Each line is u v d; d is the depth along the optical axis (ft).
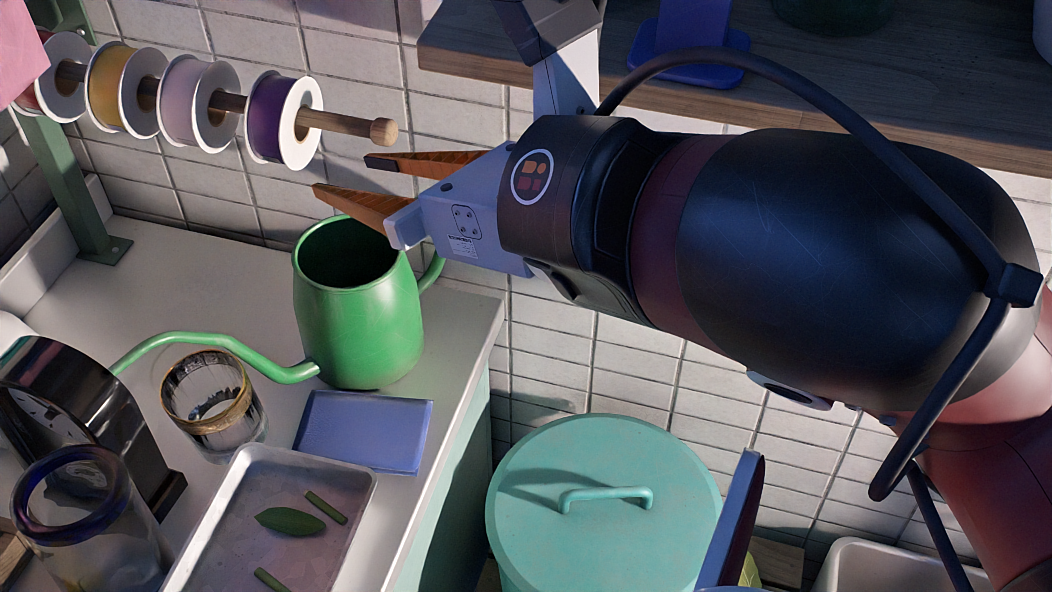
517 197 1.264
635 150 1.217
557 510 3.500
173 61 2.800
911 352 1.011
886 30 2.047
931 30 2.047
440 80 2.992
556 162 1.226
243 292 3.546
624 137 1.203
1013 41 2.019
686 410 3.811
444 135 3.146
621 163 1.203
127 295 3.533
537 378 3.933
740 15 2.085
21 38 2.611
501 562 3.382
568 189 1.198
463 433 3.669
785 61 1.972
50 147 3.283
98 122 2.895
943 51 1.996
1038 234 2.790
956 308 0.989
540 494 3.545
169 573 2.693
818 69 1.954
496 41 2.016
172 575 2.690
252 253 3.680
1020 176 2.674
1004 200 1.034
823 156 1.089
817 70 1.951
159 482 2.895
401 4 2.835
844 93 1.900
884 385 1.052
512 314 3.691
